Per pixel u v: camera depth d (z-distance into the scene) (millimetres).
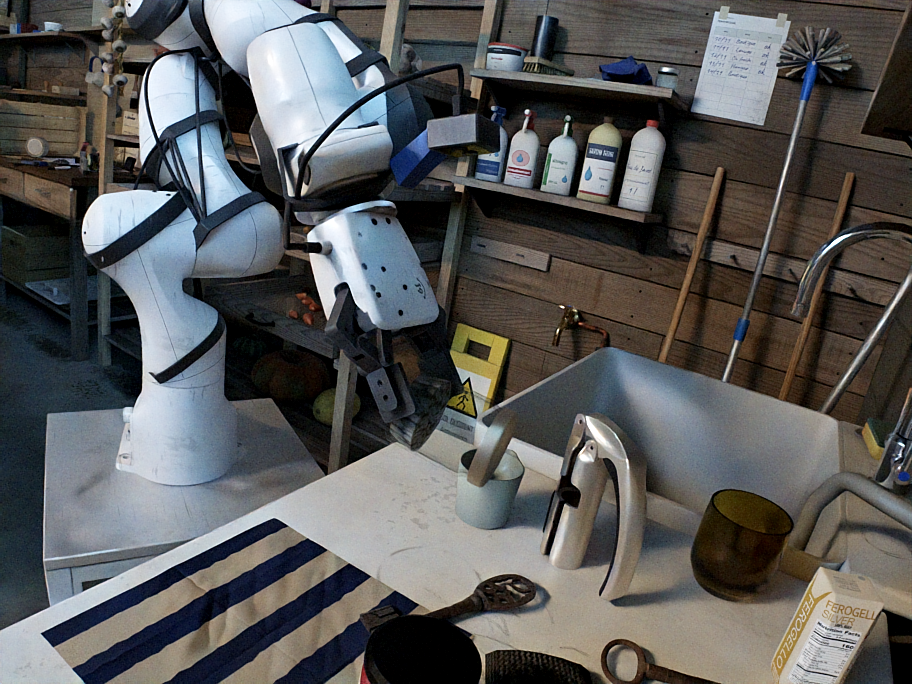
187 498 765
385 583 486
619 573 476
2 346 2692
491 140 449
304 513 559
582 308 1978
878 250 1495
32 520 1616
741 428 1128
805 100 1441
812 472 1052
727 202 1685
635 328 1897
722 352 1765
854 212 1511
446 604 473
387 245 491
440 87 1812
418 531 563
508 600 473
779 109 1563
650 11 1693
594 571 543
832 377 1608
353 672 389
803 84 1440
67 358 2707
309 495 589
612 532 610
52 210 2570
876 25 1396
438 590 488
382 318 456
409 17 2127
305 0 1609
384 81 600
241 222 741
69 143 3306
